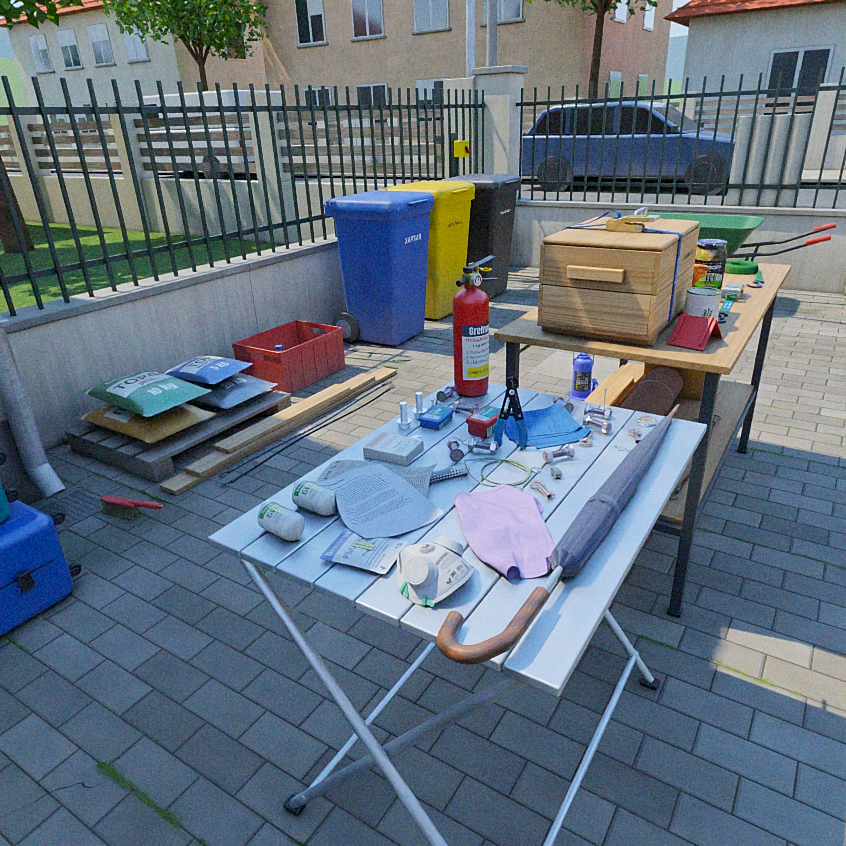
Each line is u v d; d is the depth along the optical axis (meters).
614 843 1.269
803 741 1.458
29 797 1.402
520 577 0.919
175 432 2.685
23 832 1.333
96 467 2.760
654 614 1.837
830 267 4.801
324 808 1.353
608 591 0.886
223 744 1.502
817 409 3.030
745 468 2.560
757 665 1.658
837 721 1.502
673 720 1.518
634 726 1.507
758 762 1.415
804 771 1.392
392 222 3.683
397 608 0.870
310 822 1.328
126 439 2.772
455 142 5.266
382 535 1.007
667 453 1.235
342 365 3.751
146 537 2.273
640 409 2.093
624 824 1.302
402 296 3.960
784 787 1.361
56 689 1.669
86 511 2.438
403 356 3.916
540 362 3.736
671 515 1.752
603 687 1.611
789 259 4.922
